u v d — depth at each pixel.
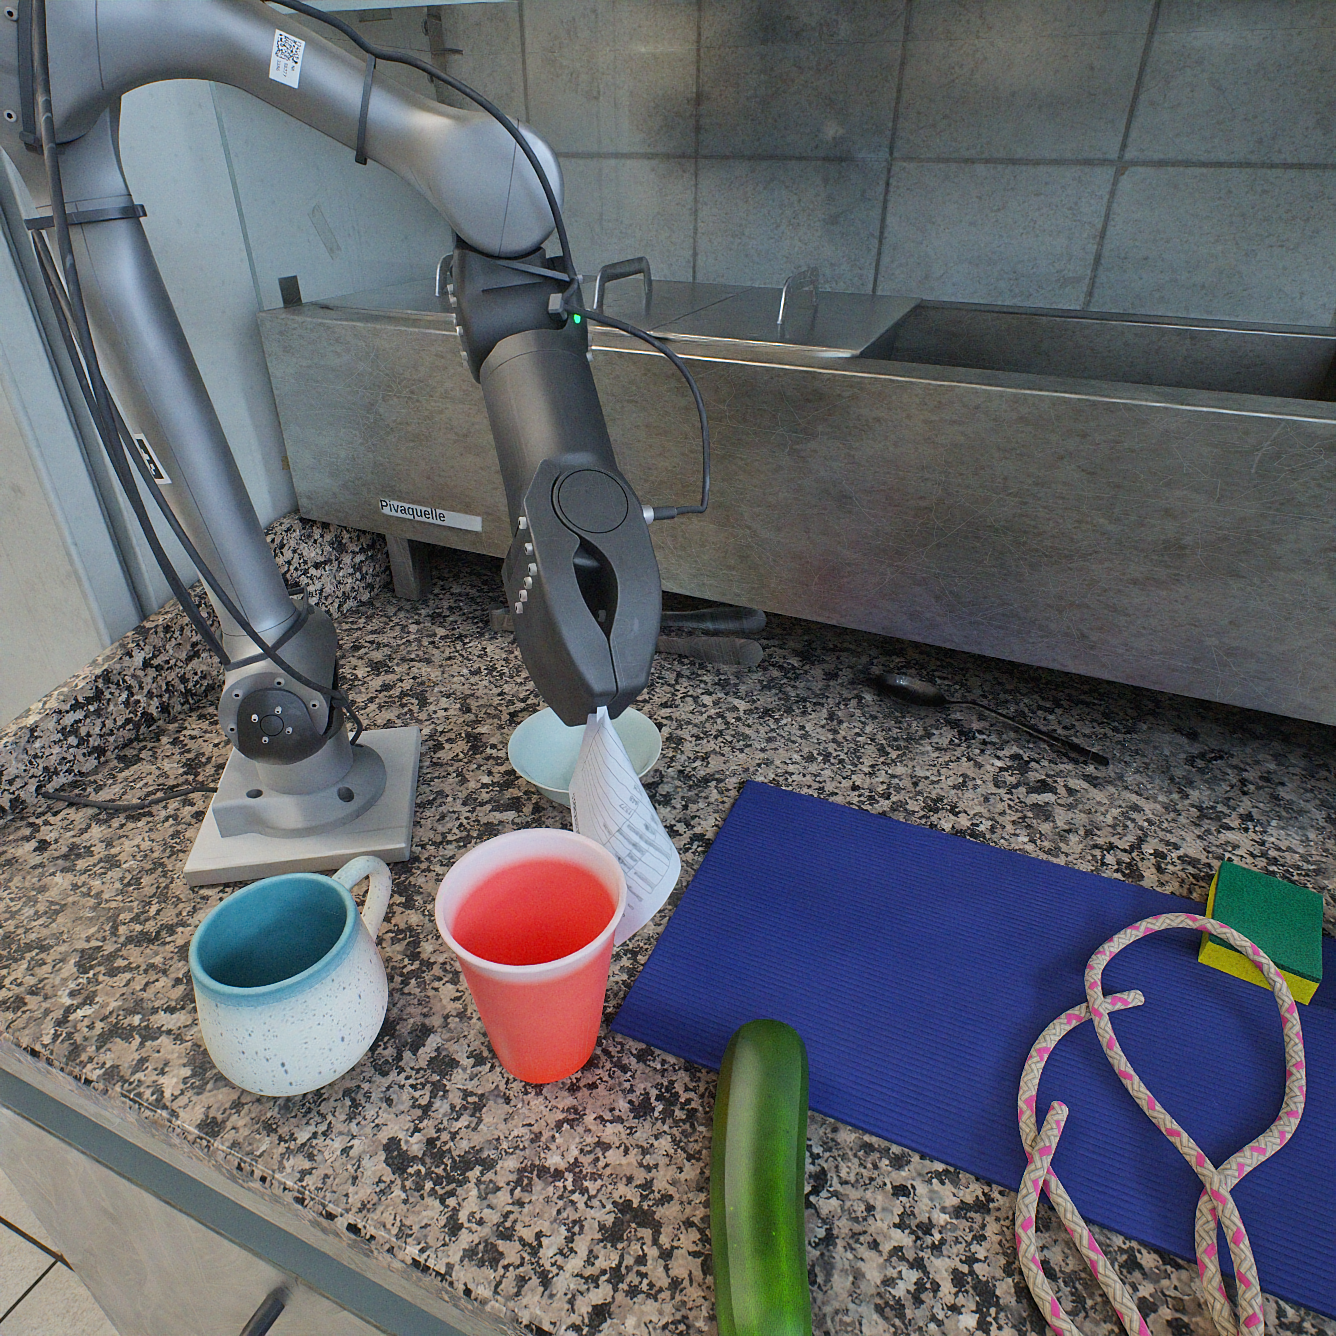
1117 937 0.537
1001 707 0.781
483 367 0.491
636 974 0.528
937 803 0.666
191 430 0.487
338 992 0.431
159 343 0.463
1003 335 0.778
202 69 0.412
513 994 0.409
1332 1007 0.506
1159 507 0.530
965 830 0.640
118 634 0.735
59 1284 1.099
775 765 0.706
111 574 0.718
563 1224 0.406
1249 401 0.504
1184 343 0.726
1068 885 0.588
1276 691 0.553
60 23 0.376
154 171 0.680
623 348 0.624
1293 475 0.494
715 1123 0.414
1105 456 0.528
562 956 0.503
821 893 0.580
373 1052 0.481
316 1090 0.462
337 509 0.814
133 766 0.699
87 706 0.681
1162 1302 0.380
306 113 0.433
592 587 0.465
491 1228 0.404
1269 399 0.509
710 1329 0.370
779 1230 0.366
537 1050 0.443
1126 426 0.516
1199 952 0.536
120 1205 0.599
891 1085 0.462
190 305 0.732
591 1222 0.406
